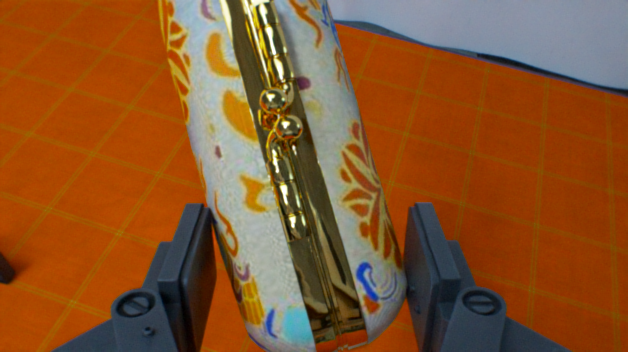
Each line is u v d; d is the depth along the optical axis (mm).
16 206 482
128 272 449
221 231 168
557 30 620
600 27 599
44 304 427
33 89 575
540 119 604
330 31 175
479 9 628
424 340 150
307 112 162
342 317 157
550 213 521
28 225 471
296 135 148
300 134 149
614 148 584
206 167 167
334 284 158
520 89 634
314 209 159
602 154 577
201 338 157
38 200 488
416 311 154
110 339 129
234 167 160
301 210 153
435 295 142
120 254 459
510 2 614
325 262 159
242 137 159
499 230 504
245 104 160
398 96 611
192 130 170
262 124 160
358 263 160
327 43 172
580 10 594
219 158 162
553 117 608
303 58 164
